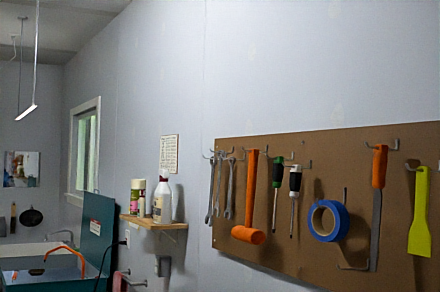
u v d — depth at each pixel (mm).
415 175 970
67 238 4264
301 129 1350
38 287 2632
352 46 1184
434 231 925
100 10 3014
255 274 1528
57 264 3423
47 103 4735
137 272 2544
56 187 4746
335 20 1243
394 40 1067
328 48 1263
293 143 1336
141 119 2594
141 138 2580
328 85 1257
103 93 3349
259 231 1368
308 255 1257
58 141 4766
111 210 2841
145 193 2306
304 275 1268
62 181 4602
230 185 1533
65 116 4609
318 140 1241
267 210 1435
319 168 1233
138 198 2274
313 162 1255
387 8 1089
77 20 3240
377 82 1106
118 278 2537
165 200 1982
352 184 1126
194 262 1927
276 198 1304
